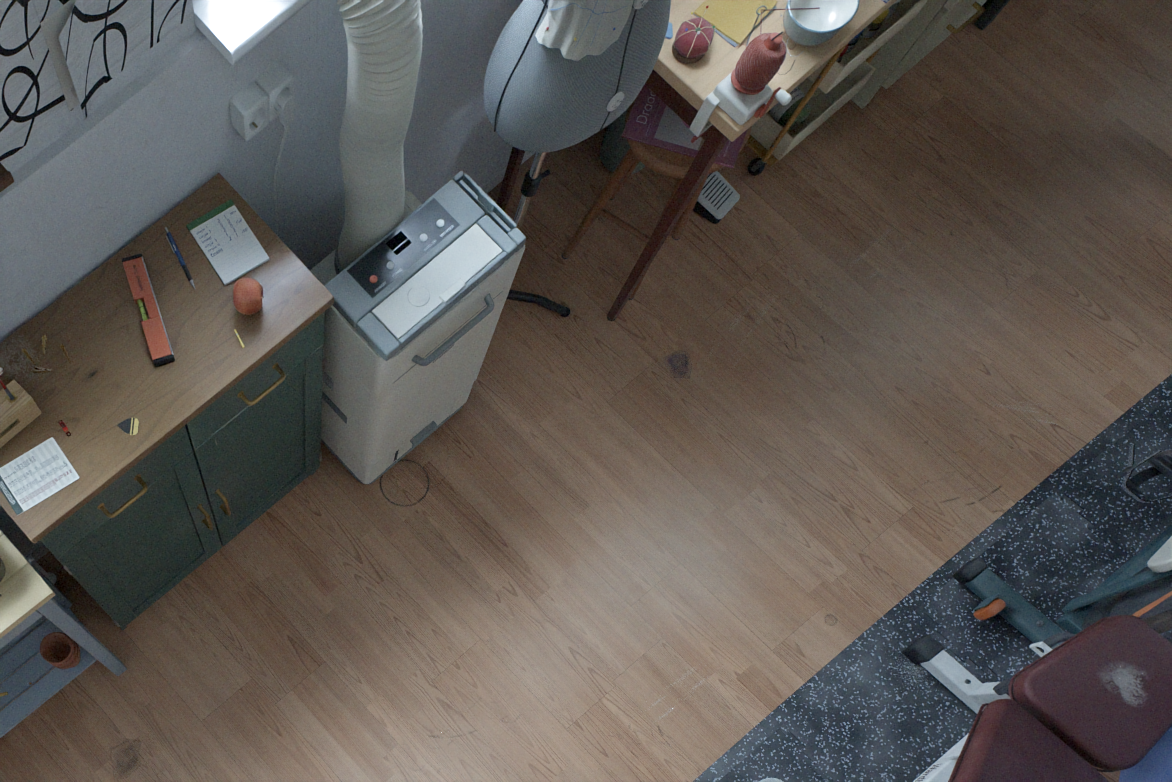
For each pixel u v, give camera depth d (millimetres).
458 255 1887
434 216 1903
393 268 1883
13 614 1696
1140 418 2565
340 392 2180
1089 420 2577
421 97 2127
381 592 2521
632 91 1818
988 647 2452
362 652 2488
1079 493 2528
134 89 1530
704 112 1952
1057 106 2756
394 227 1903
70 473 1684
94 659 2241
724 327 2654
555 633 2489
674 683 2457
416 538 2550
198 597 2527
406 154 2267
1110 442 2555
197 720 2458
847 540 2525
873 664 2448
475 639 2490
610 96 1783
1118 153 2723
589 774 2413
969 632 2461
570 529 2547
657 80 2049
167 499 1987
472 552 2539
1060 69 2777
